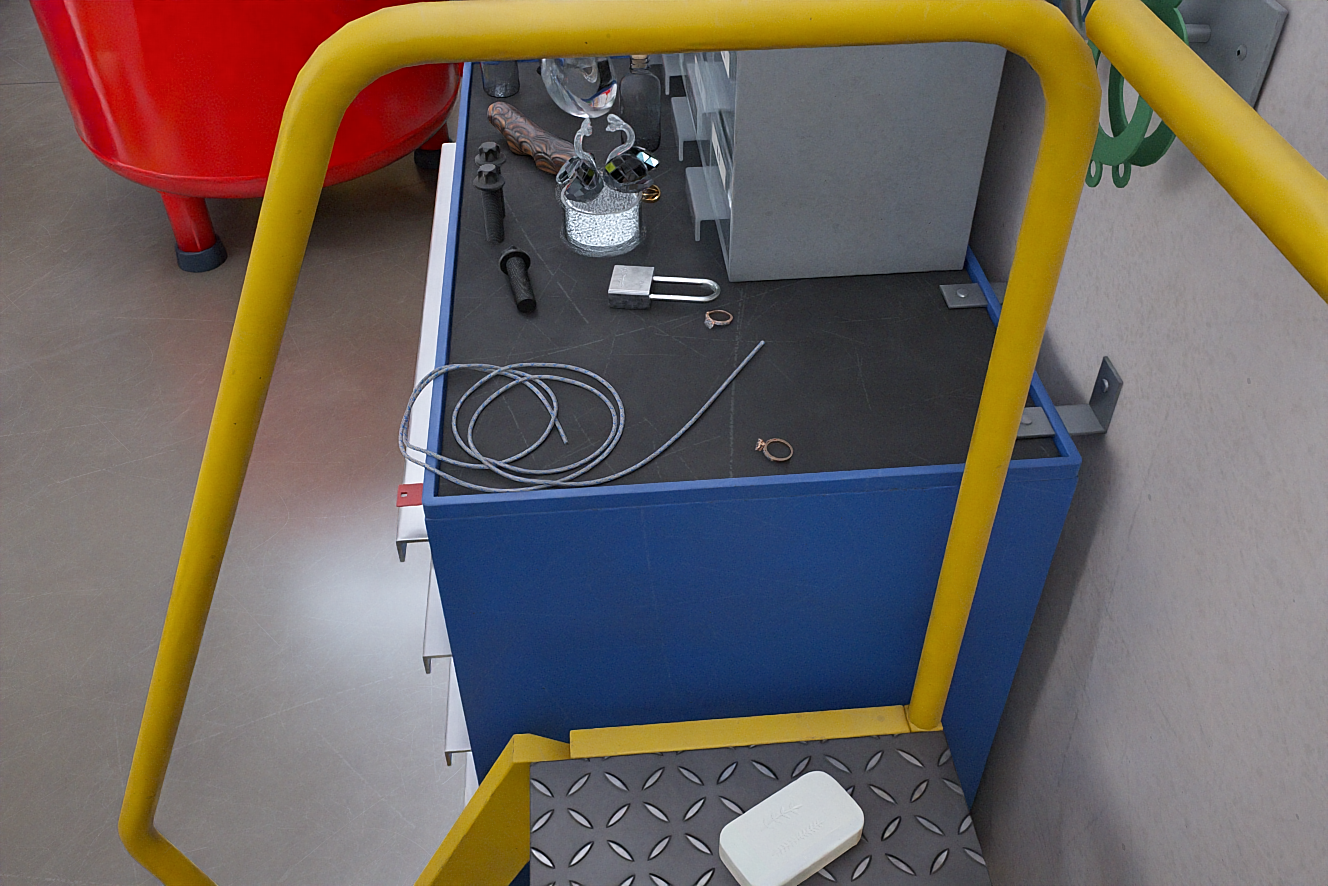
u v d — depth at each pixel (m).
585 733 0.863
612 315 0.933
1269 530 0.628
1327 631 0.583
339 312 2.561
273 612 1.921
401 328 2.515
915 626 0.892
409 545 2.033
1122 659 0.816
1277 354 0.611
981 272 0.961
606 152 1.138
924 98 0.869
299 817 1.641
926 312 0.933
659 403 0.850
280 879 1.571
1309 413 0.587
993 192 1.012
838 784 0.809
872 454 0.807
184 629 0.718
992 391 0.652
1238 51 0.614
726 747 0.854
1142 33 0.465
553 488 0.783
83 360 2.437
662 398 0.854
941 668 0.814
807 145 0.886
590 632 0.863
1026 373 0.638
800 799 0.800
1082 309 0.846
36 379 2.390
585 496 0.768
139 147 2.443
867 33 0.500
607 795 0.824
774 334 0.912
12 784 1.683
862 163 0.901
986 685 0.952
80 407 2.322
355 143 2.507
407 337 2.490
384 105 2.510
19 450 2.226
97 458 2.208
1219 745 0.694
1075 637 0.895
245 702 1.788
